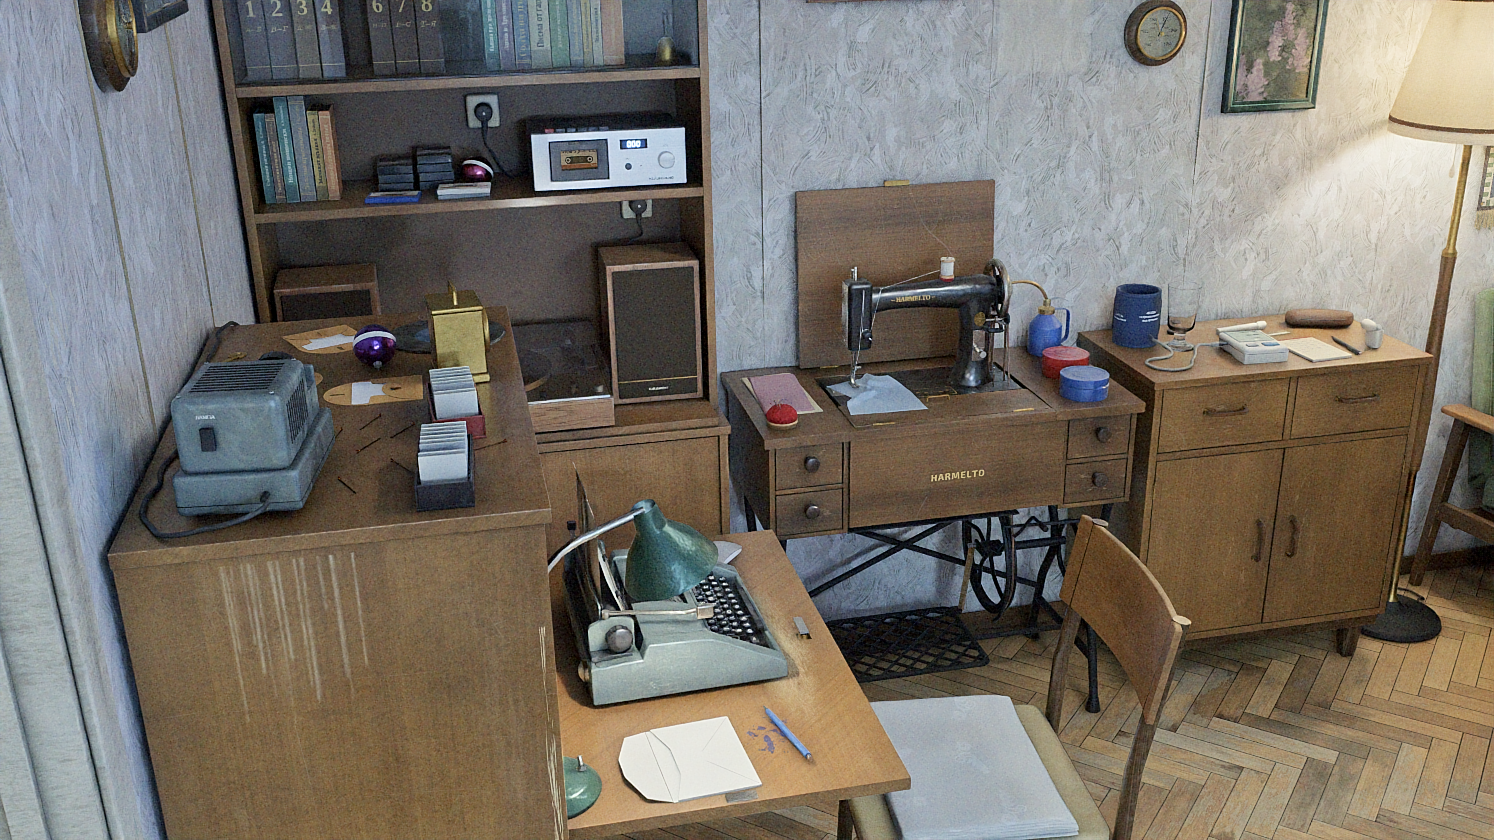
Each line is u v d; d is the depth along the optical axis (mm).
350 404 1805
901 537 3491
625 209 2996
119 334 1584
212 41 2462
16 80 1288
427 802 1596
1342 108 3340
